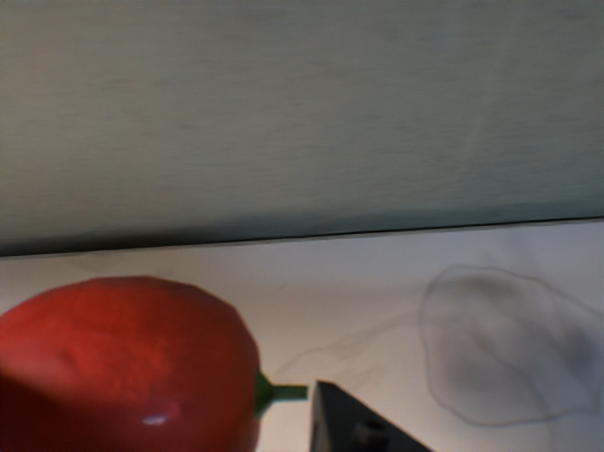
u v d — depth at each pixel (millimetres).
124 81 140
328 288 208
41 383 83
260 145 169
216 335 93
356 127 162
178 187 192
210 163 178
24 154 169
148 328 89
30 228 218
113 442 81
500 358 191
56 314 91
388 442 82
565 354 189
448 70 140
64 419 80
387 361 193
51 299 95
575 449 175
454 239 214
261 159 177
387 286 207
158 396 83
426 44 131
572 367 187
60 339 86
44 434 80
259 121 158
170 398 83
